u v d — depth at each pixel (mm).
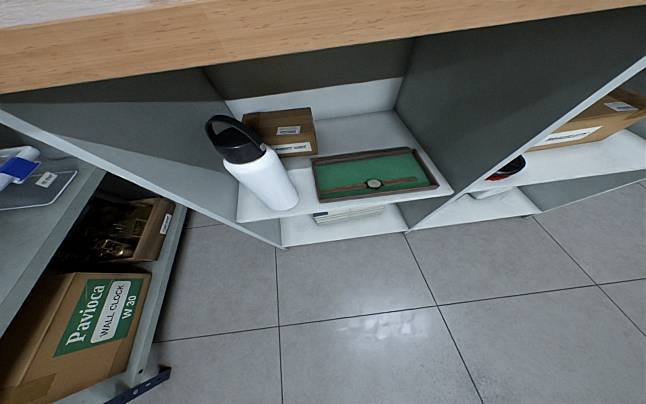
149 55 109
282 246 799
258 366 658
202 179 374
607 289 701
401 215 836
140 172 248
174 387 644
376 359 643
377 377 618
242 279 827
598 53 197
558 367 597
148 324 640
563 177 461
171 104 337
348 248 867
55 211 504
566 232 829
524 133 282
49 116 173
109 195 974
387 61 521
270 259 867
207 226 993
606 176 591
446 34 378
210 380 647
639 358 594
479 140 361
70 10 104
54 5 121
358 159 542
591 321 654
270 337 701
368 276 793
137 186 949
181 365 676
